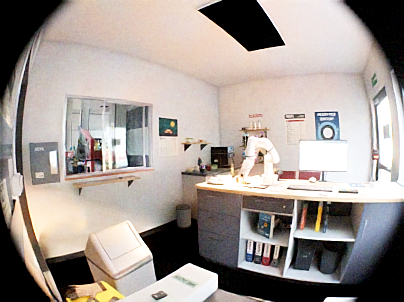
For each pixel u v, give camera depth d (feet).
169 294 1.037
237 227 5.513
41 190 4.804
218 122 13.956
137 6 4.222
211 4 4.383
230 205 5.636
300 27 5.149
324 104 9.410
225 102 13.604
